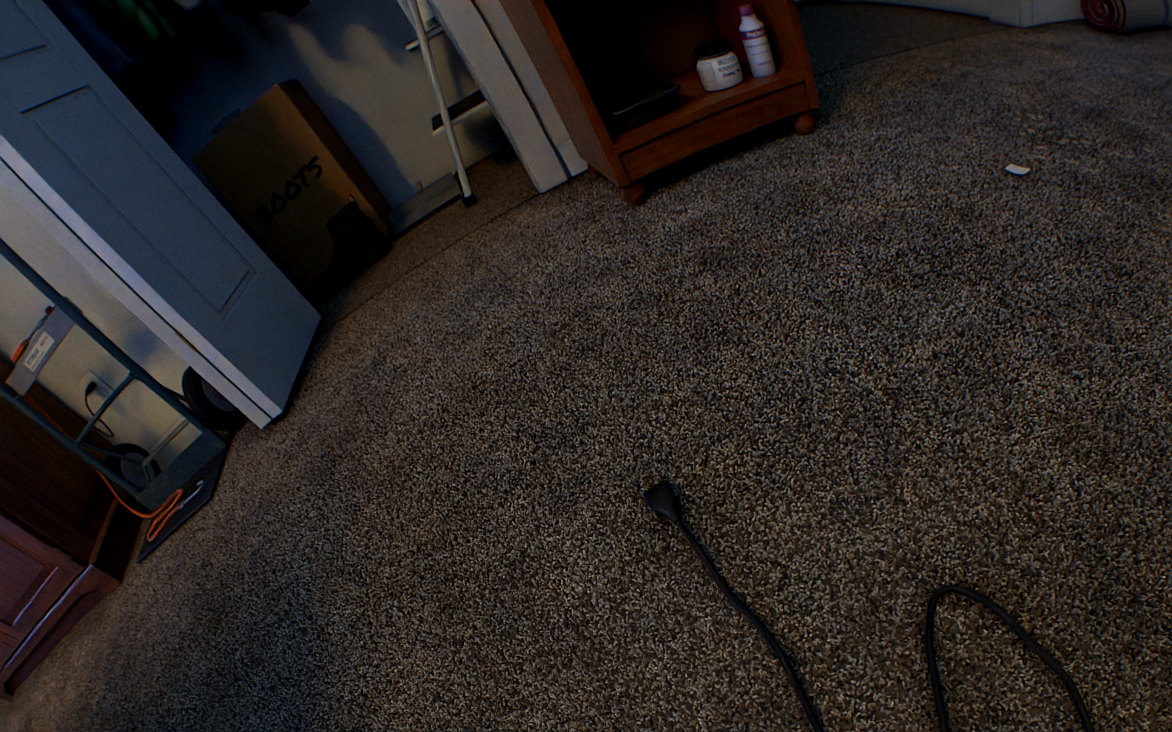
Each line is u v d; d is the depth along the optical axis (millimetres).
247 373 991
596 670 485
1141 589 304
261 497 960
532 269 932
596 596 525
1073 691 294
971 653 356
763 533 479
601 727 459
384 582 674
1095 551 332
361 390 982
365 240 1349
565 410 680
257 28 1044
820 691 397
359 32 1162
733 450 539
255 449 1098
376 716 563
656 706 449
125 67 720
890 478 450
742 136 925
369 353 1060
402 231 1462
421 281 1154
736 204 784
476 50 848
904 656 374
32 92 484
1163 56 566
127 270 729
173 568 1025
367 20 1139
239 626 774
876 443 477
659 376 641
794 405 534
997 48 802
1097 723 285
